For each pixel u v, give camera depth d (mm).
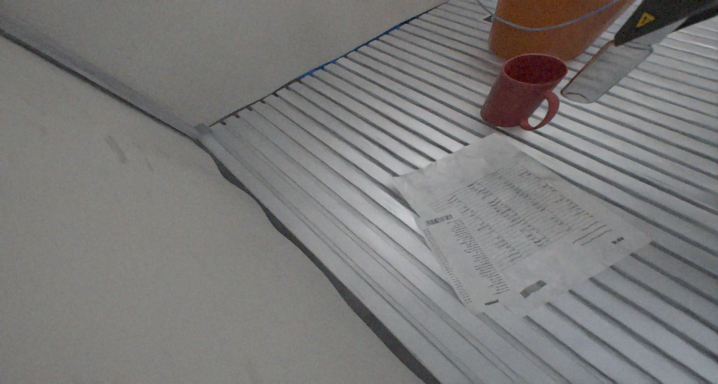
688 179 303
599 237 282
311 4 390
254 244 225
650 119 350
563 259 275
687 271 257
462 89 419
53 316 71
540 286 265
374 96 446
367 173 361
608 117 360
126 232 122
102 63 297
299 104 448
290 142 407
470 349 246
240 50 380
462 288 273
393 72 461
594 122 357
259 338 128
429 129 386
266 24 378
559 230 291
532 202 310
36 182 113
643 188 303
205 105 418
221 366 99
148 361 80
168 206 180
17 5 231
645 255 268
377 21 493
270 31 389
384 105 422
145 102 341
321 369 145
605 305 251
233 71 398
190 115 412
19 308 67
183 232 159
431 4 539
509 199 316
